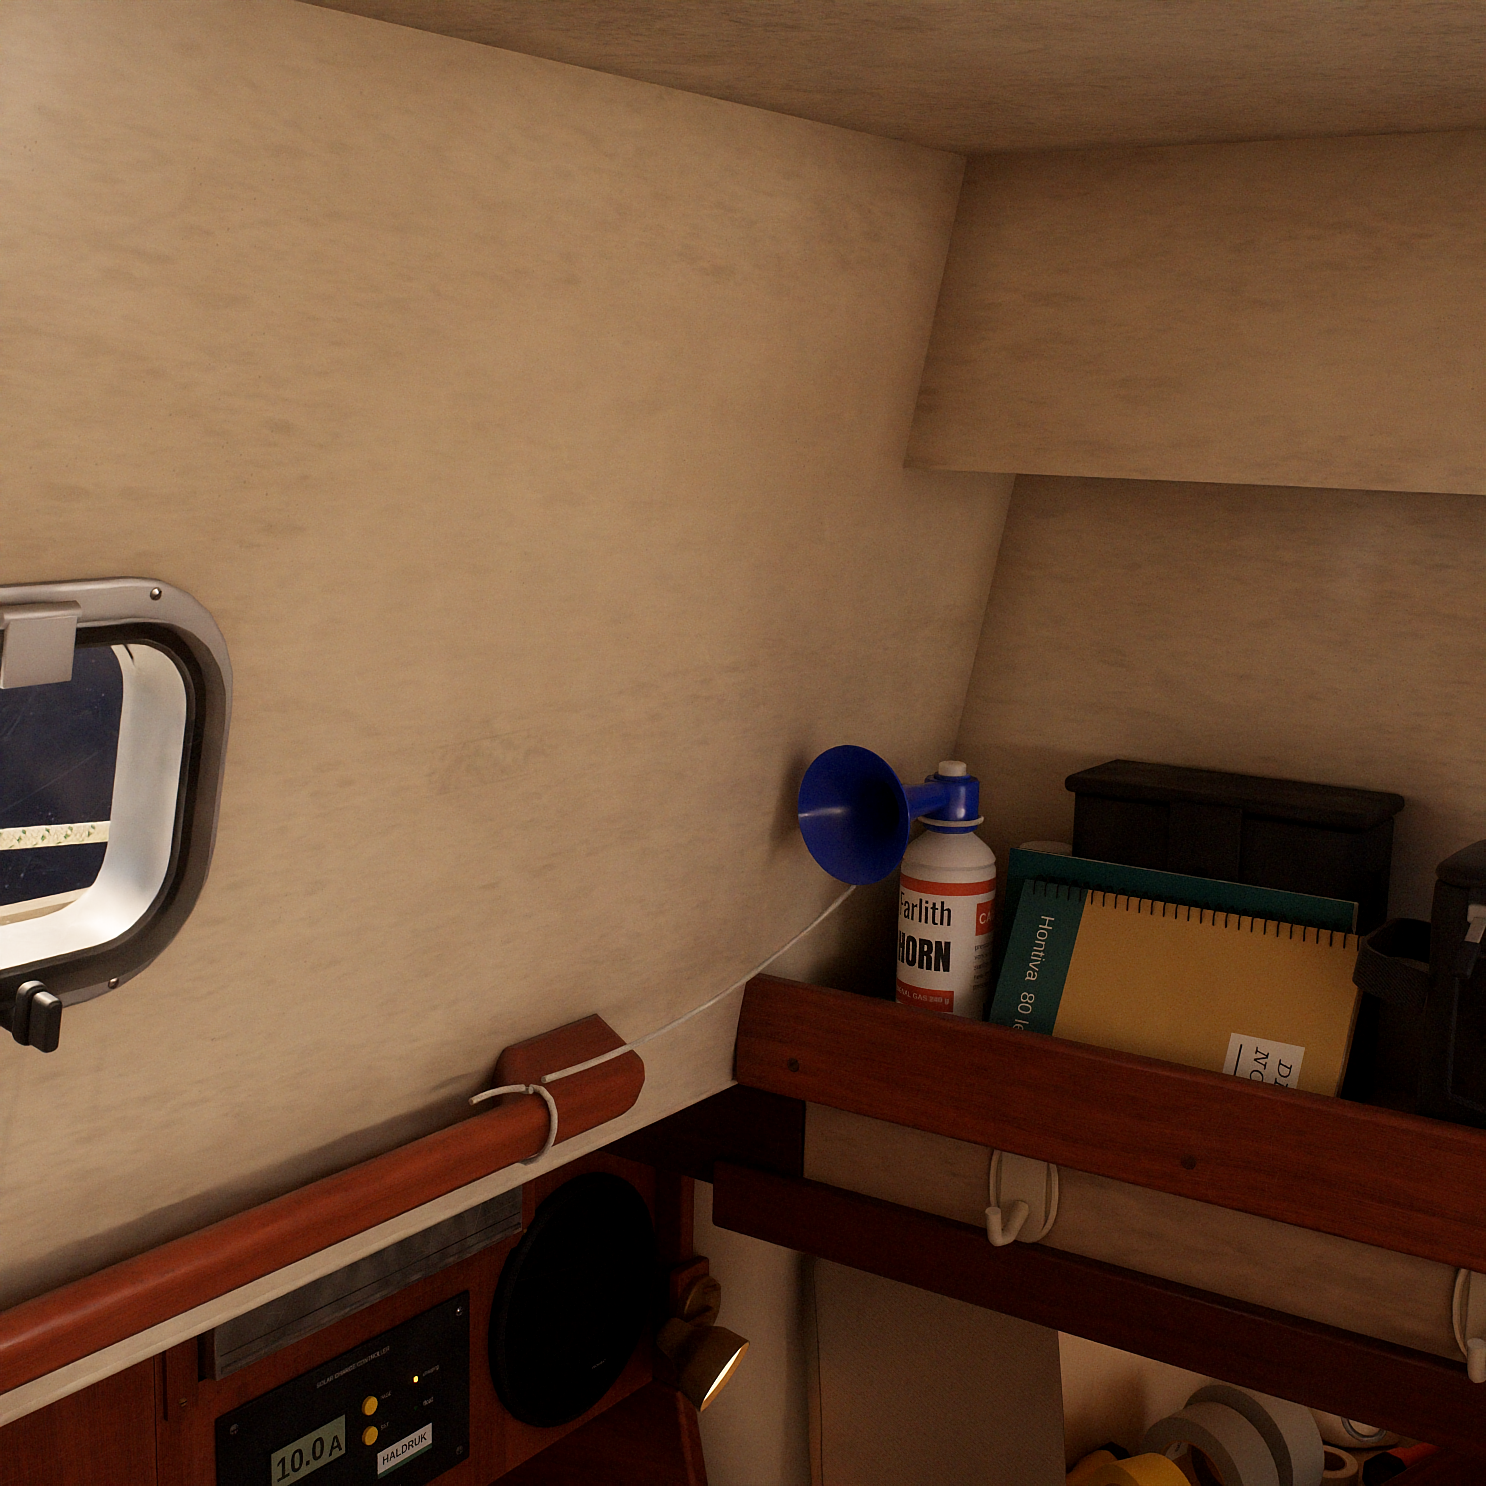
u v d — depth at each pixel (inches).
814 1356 66.27
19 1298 36.19
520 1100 44.34
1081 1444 77.41
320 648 37.35
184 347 32.66
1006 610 59.25
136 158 30.82
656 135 40.68
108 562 32.75
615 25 33.83
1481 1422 46.76
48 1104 35.32
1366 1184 45.46
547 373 40.19
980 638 59.85
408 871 41.45
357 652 38.20
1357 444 46.17
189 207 31.90
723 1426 69.17
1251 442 47.57
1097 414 49.69
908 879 54.45
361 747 39.11
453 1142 42.19
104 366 31.51
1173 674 56.53
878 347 50.16
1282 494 54.13
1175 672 56.49
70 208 30.14
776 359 46.65
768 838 53.26
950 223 51.15
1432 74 36.77
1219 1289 50.72
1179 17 31.95
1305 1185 46.29
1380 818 50.87
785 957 56.10
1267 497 54.38
